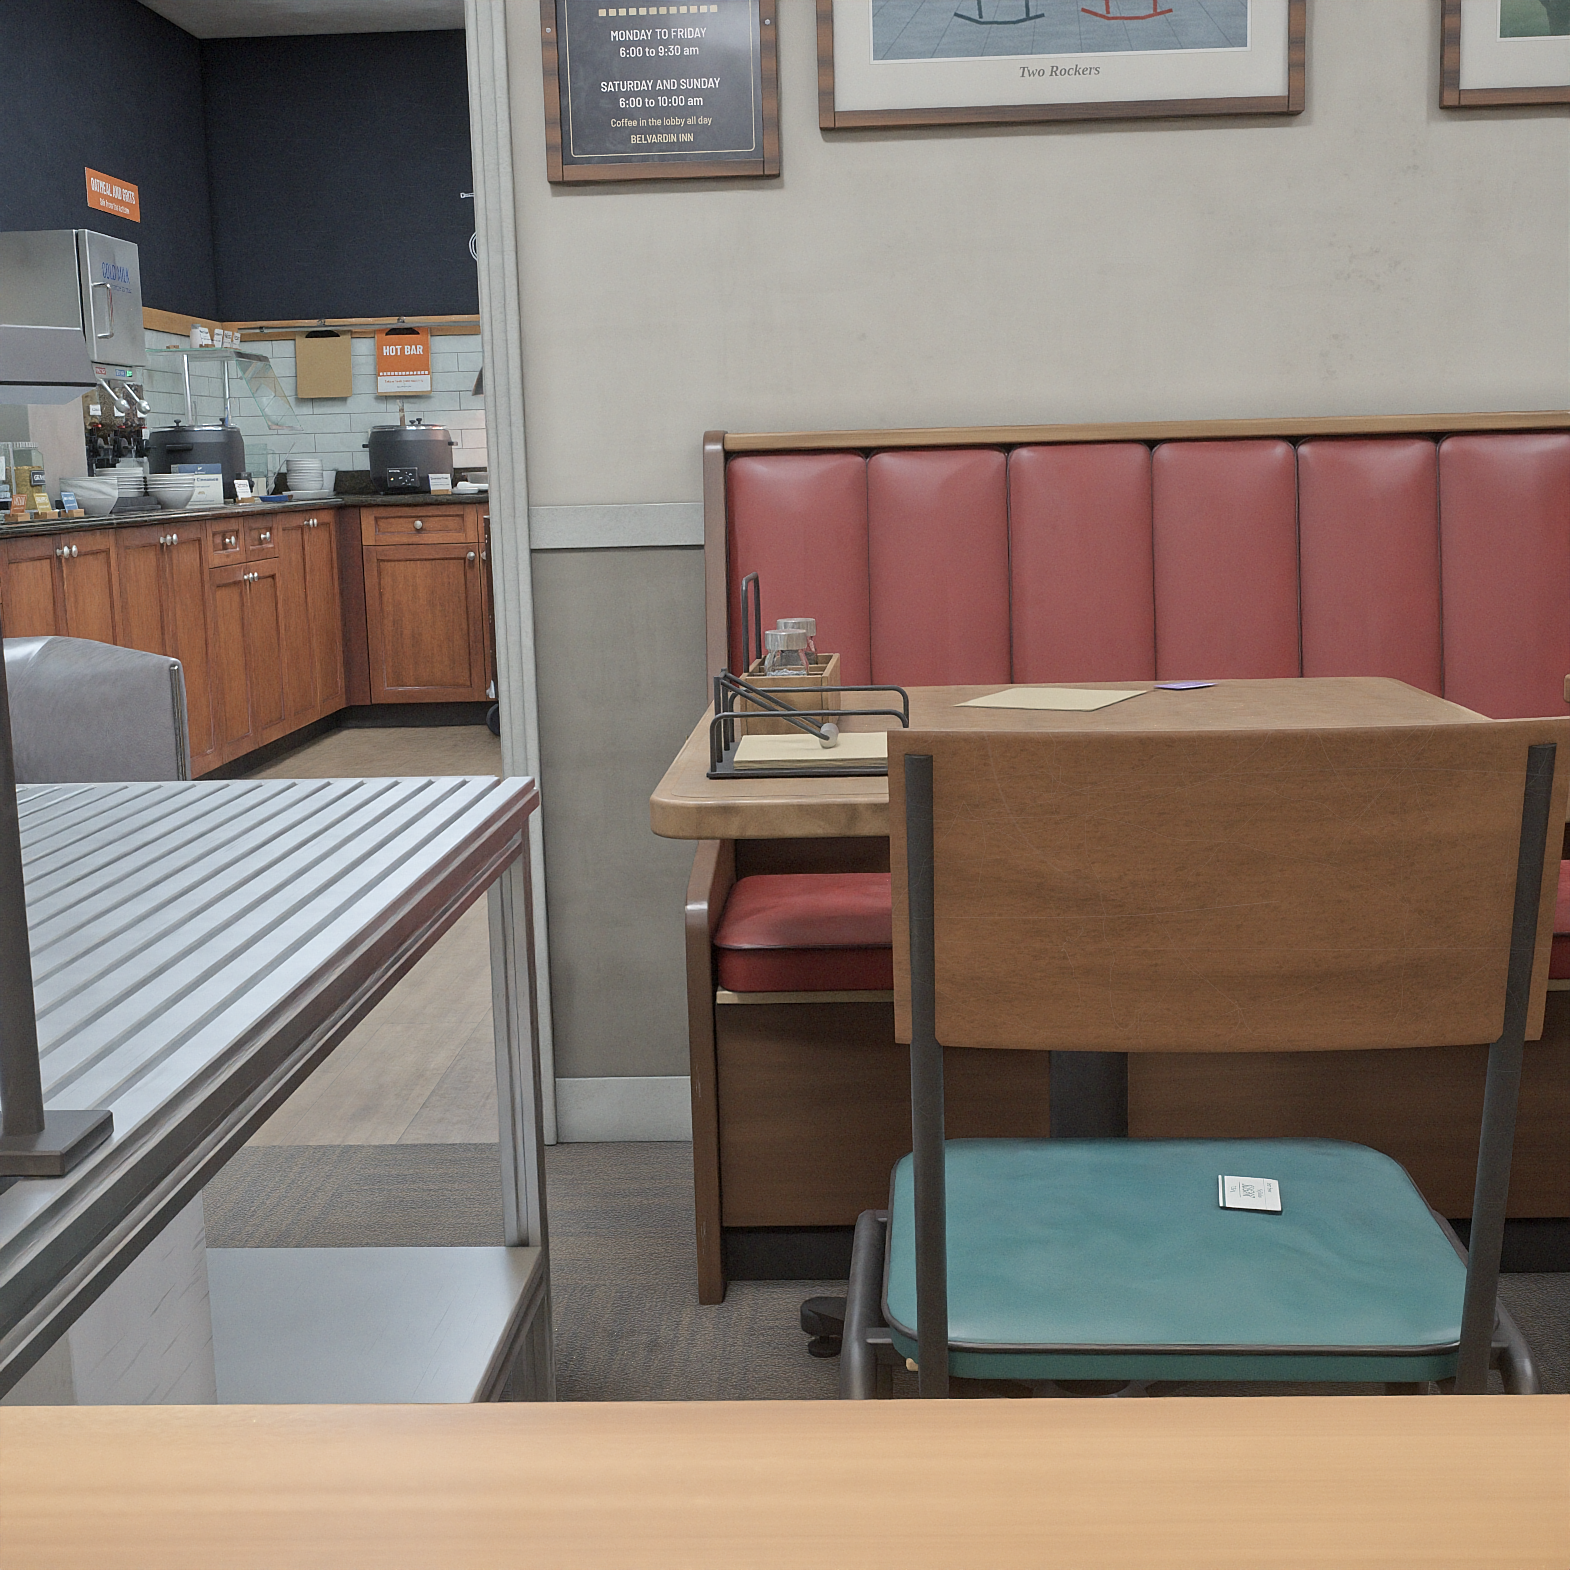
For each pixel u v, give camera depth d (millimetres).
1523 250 2818
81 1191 904
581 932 3021
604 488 2918
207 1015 1171
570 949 3025
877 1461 180
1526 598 2726
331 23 8012
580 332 2886
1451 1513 169
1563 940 2348
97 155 7116
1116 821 1101
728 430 2899
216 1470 182
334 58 8217
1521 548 2727
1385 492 2734
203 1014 1168
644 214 2857
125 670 3269
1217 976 1129
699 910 2398
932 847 1128
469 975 4093
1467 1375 1242
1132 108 2788
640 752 2975
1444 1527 167
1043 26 2786
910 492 2764
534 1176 2042
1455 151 2801
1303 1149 1582
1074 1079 1949
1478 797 1091
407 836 1714
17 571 4923
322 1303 1926
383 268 8338
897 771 1117
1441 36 2772
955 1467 179
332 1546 169
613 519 2918
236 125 8273
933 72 2801
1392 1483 174
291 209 8316
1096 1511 171
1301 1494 173
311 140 8270
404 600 7928
